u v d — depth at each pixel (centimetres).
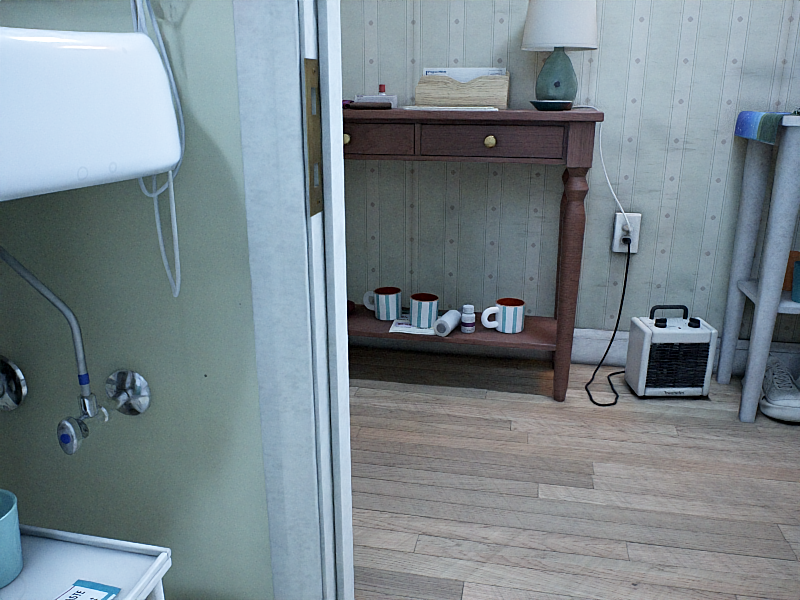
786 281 176.7
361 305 215.5
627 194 194.9
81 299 75.2
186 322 73.2
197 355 74.2
